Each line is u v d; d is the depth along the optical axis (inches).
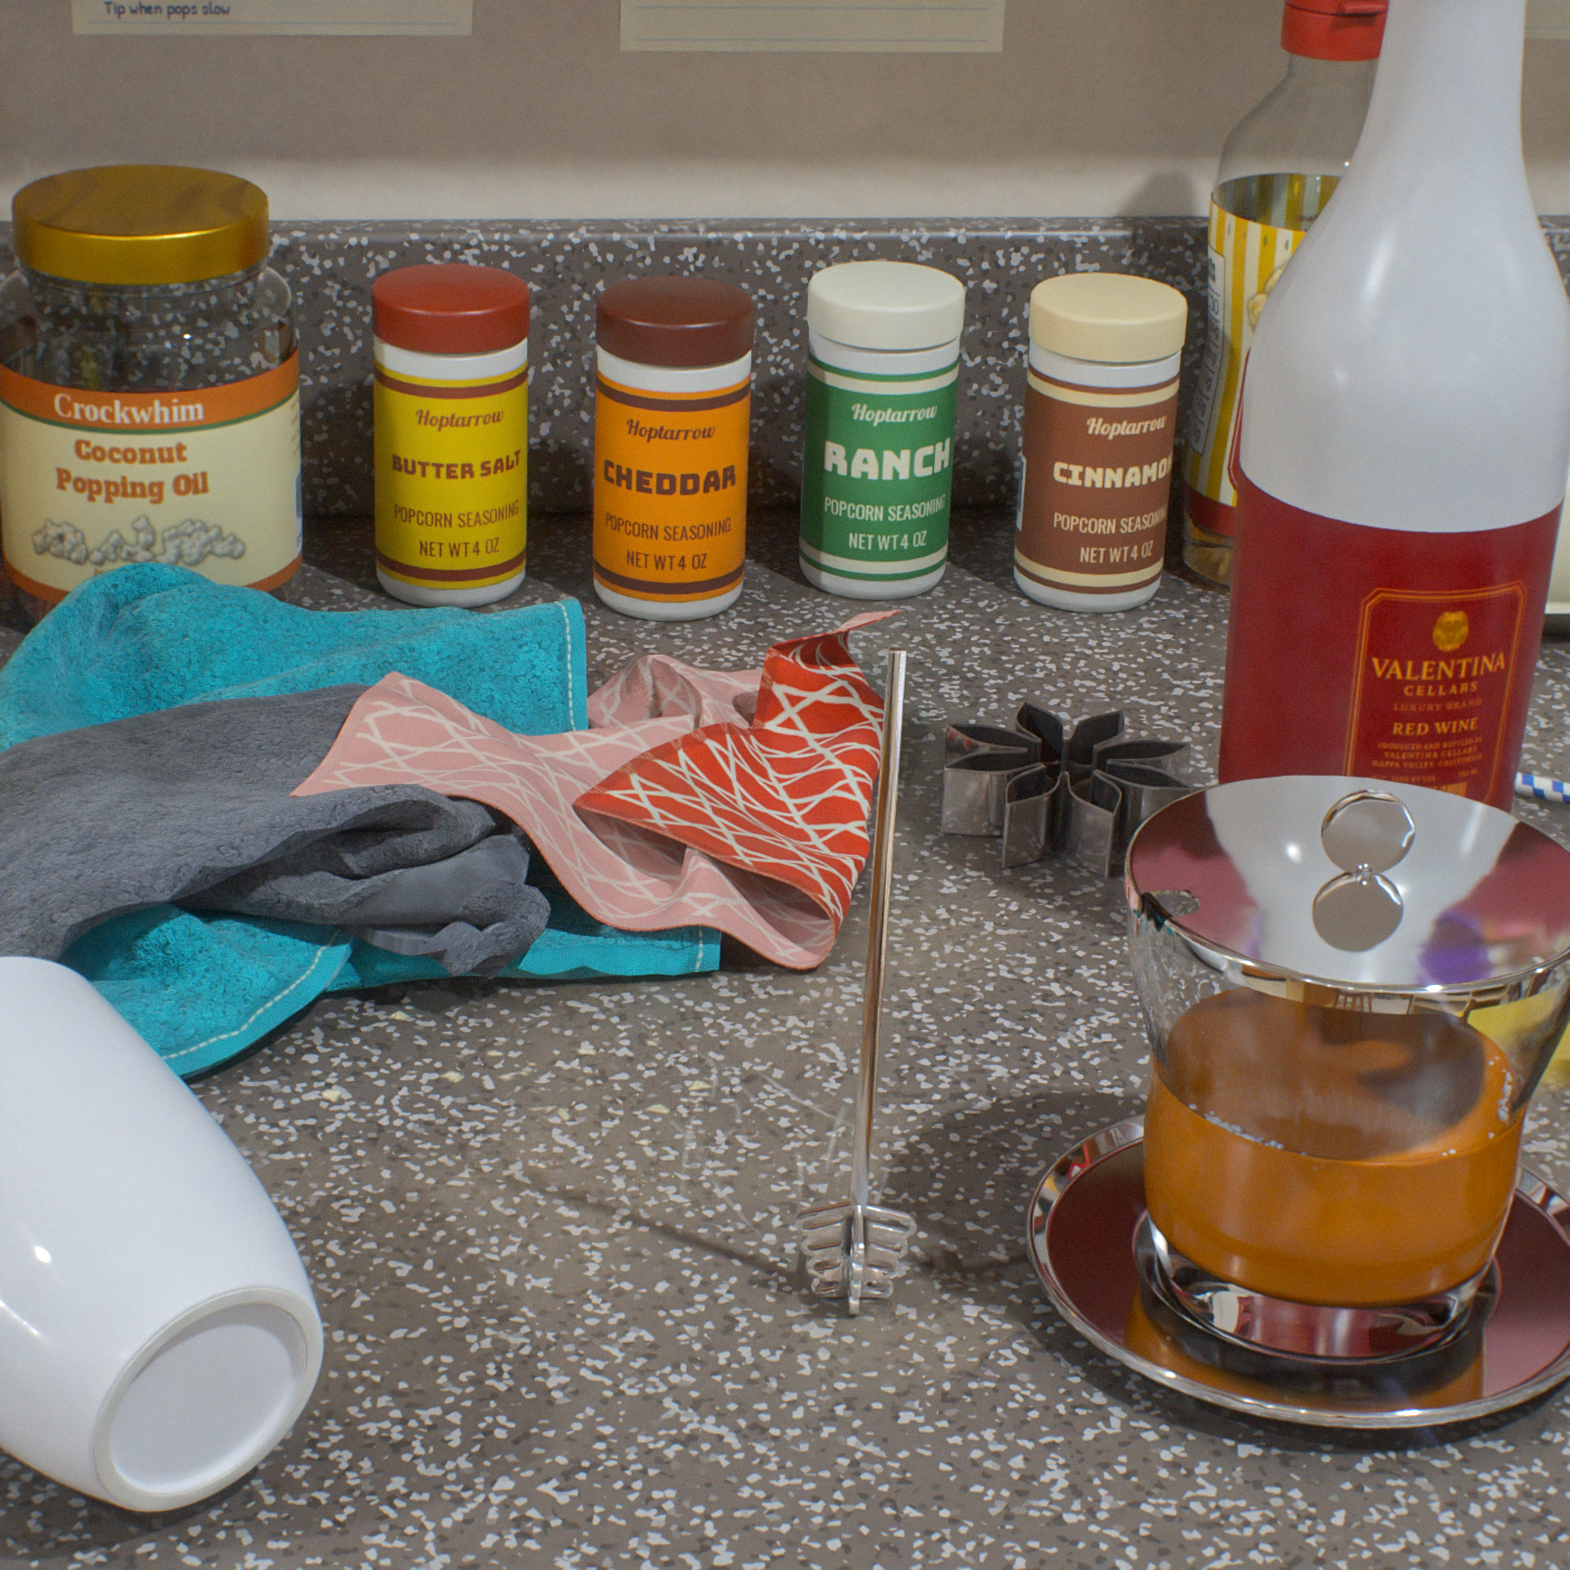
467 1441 30.09
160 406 42.78
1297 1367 30.99
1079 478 45.69
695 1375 31.06
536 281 47.41
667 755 40.06
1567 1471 30.30
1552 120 49.25
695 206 48.09
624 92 47.30
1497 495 34.81
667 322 44.02
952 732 41.25
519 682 41.40
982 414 49.08
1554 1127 35.36
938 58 47.69
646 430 44.62
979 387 48.90
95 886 34.87
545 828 37.59
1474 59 33.83
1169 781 40.39
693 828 38.47
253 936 36.07
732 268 47.70
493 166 47.48
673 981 37.33
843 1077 35.70
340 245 46.84
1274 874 30.79
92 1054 29.31
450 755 38.68
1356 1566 29.04
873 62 47.59
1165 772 40.40
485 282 45.07
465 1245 32.74
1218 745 43.05
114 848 35.65
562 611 42.03
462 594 45.71
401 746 38.92
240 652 41.40
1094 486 45.69
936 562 46.76
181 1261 27.85
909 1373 31.21
